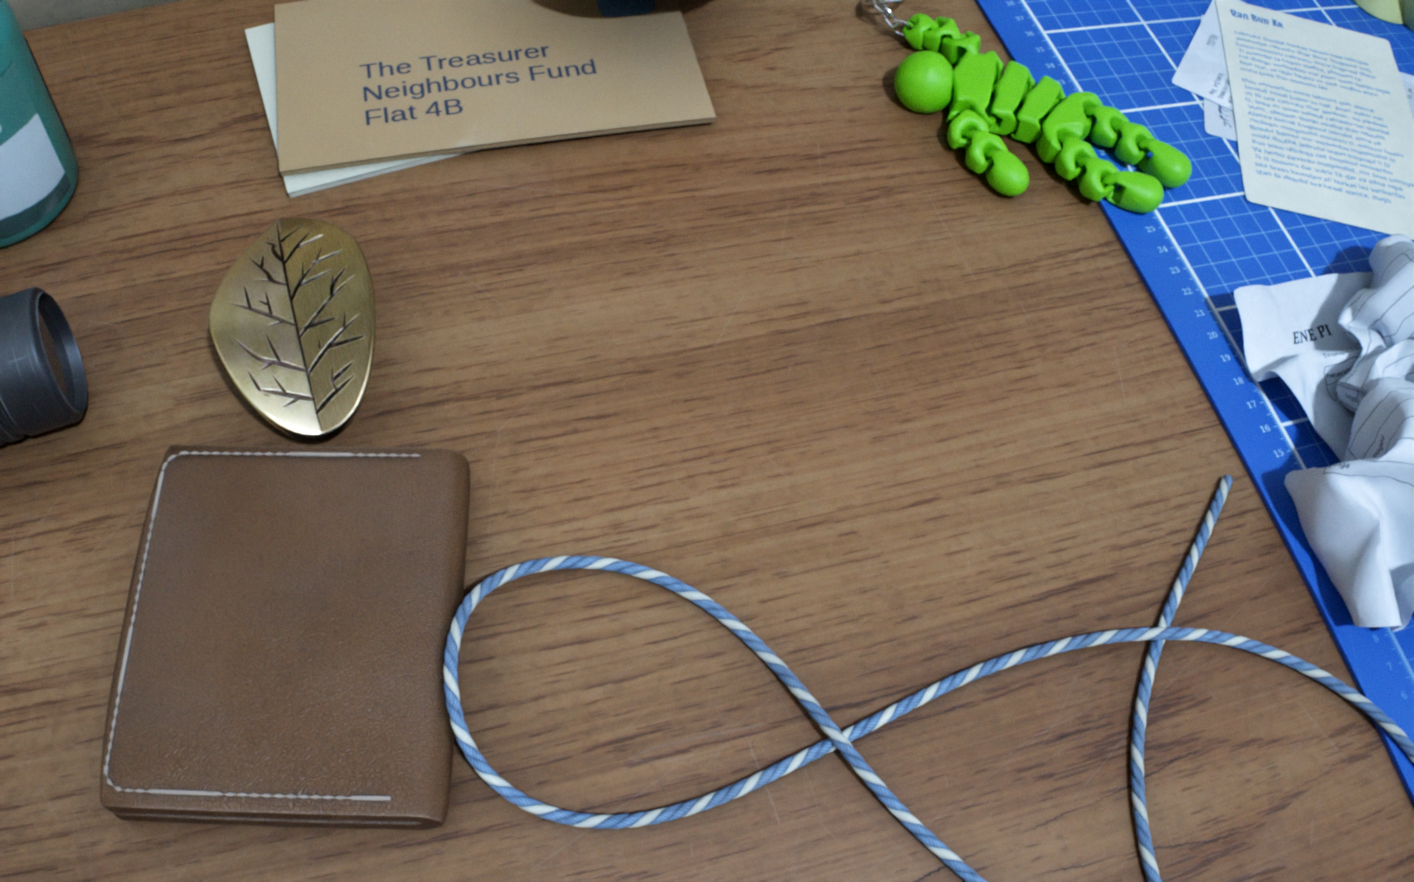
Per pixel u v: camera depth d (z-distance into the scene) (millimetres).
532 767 339
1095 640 362
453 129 453
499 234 435
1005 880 329
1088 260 445
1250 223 457
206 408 392
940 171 463
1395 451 351
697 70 476
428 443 390
